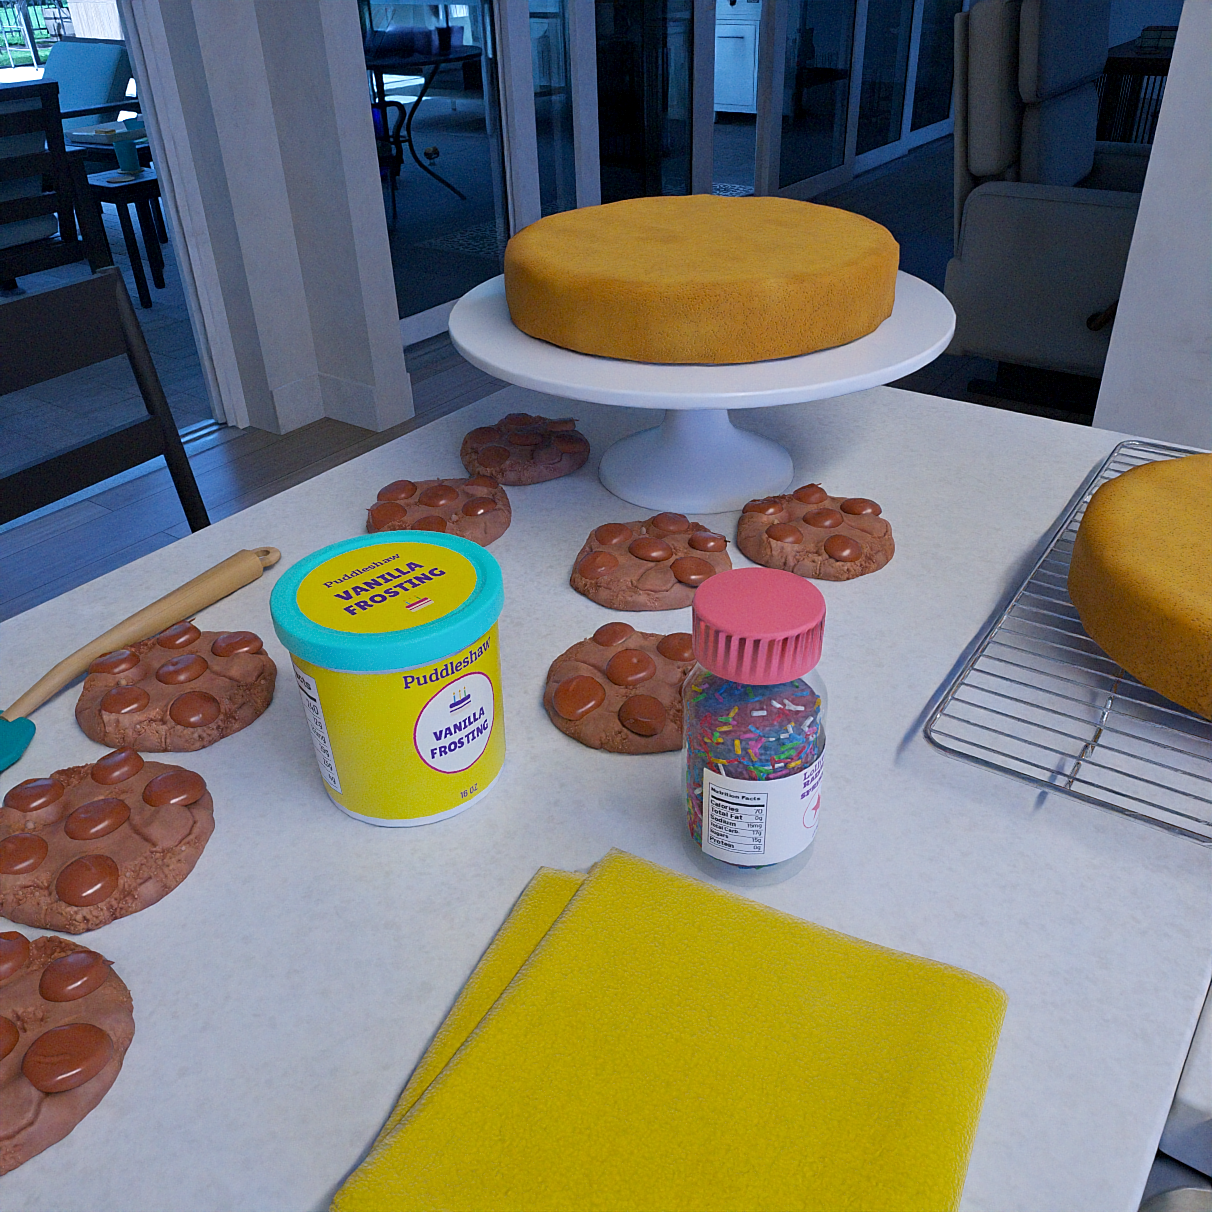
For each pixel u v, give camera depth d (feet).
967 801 1.467
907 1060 1.089
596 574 1.918
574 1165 1.011
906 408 2.640
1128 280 6.068
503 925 1.270
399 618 1.329
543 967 1.202
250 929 1.312
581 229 2.156
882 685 1.693
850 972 1.185
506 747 1.589
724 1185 0.992
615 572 1.921
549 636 1.835
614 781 1.520
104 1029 1.152
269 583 2.010
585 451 2.415
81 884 1.304
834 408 2.653
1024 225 9.615
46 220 13.327
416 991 1.228
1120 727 1.591
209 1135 1.089
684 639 1.702
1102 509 1.750
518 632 1.848
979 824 1.429
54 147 12.751
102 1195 1.040
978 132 9.782
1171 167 5.714
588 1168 1.009
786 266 1.893
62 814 1.441
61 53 17.293
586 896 1.286
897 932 1.281
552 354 1.949
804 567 1.963
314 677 1.342
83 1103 1.103
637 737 1.556
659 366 1.881
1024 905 1.311
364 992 1.229
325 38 8.725
